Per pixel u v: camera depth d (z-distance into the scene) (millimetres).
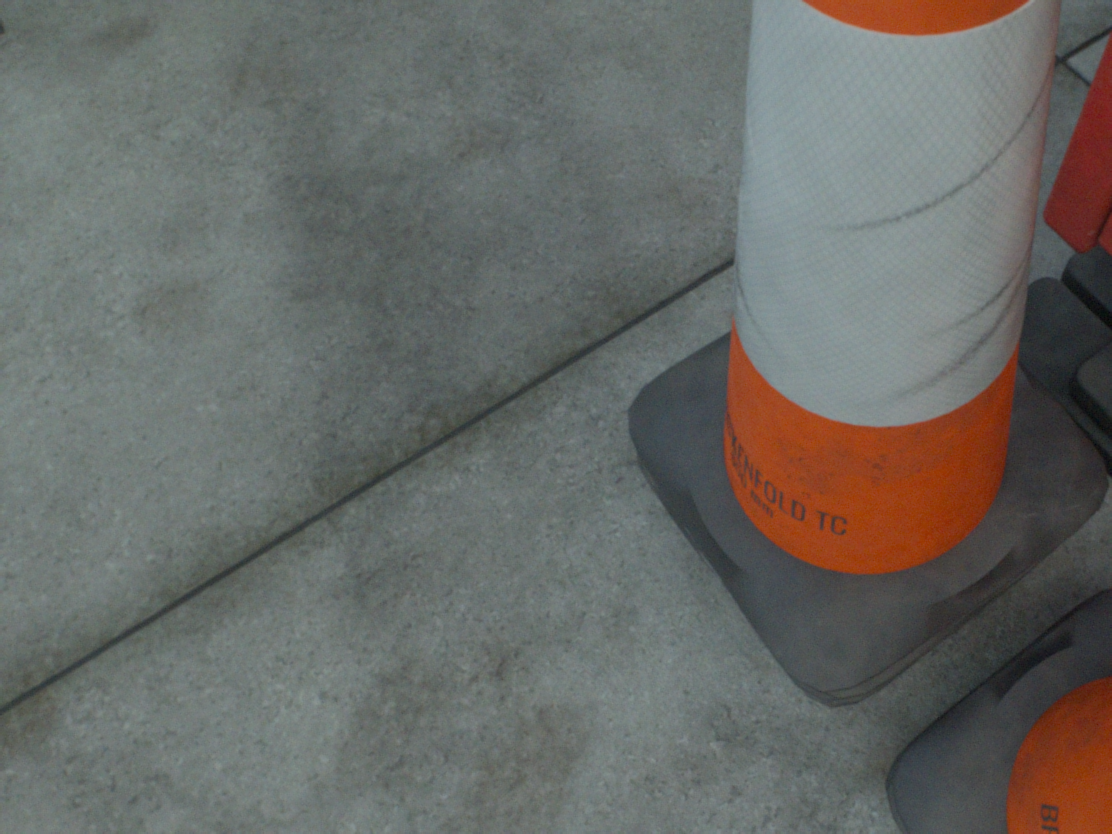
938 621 497
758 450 419
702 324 746
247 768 613
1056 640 554
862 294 272
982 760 517
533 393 723
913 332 289
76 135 835
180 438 711
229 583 664
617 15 887
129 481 697
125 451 707
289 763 614
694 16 885
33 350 744
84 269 776
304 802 604
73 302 762
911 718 620
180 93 854
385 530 679
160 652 645
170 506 689
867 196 235
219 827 598
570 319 750
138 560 672
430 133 831
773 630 494
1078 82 846
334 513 685
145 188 809
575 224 788
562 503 686
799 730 618
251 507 687
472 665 638
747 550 501
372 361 736
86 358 741
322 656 642
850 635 486
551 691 630
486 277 767
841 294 275
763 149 249
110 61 871
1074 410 678
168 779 611
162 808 603
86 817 602
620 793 603
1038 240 776
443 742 618
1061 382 687
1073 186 542
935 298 275
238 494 692
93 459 705
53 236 790
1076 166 528
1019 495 512
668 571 663
